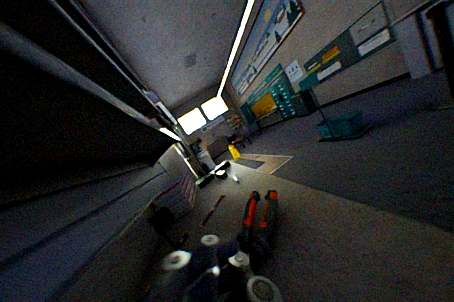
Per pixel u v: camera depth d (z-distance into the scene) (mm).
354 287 99
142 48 3042
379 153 1070
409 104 1416
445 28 955
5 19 178
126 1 2158
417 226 107
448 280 80
